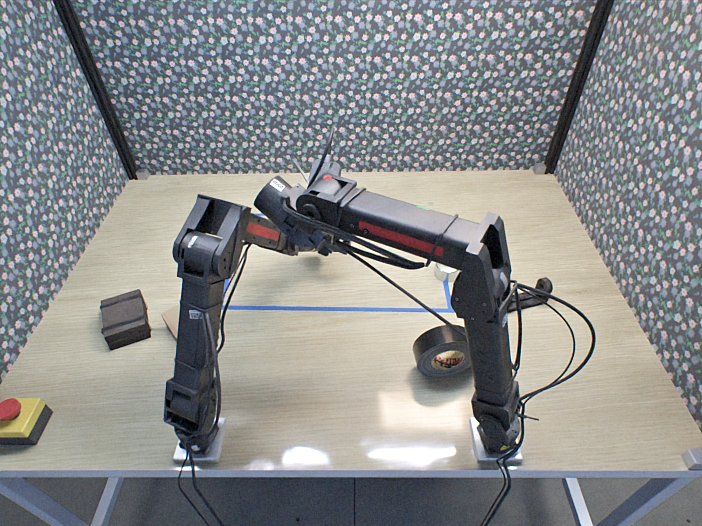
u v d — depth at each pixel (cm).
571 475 81.1
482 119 135.5
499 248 60.1
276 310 107.1
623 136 107.3
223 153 144.4
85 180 124.5
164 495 149.1
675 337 90.4
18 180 99.9
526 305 105.1
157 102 132.7
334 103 132.4
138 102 132.8
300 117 135.6
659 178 94.7
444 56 122.9
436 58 123.2
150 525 142.8
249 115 135.3
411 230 57.2
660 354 94.9
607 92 113.9
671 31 90.8
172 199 140.2
